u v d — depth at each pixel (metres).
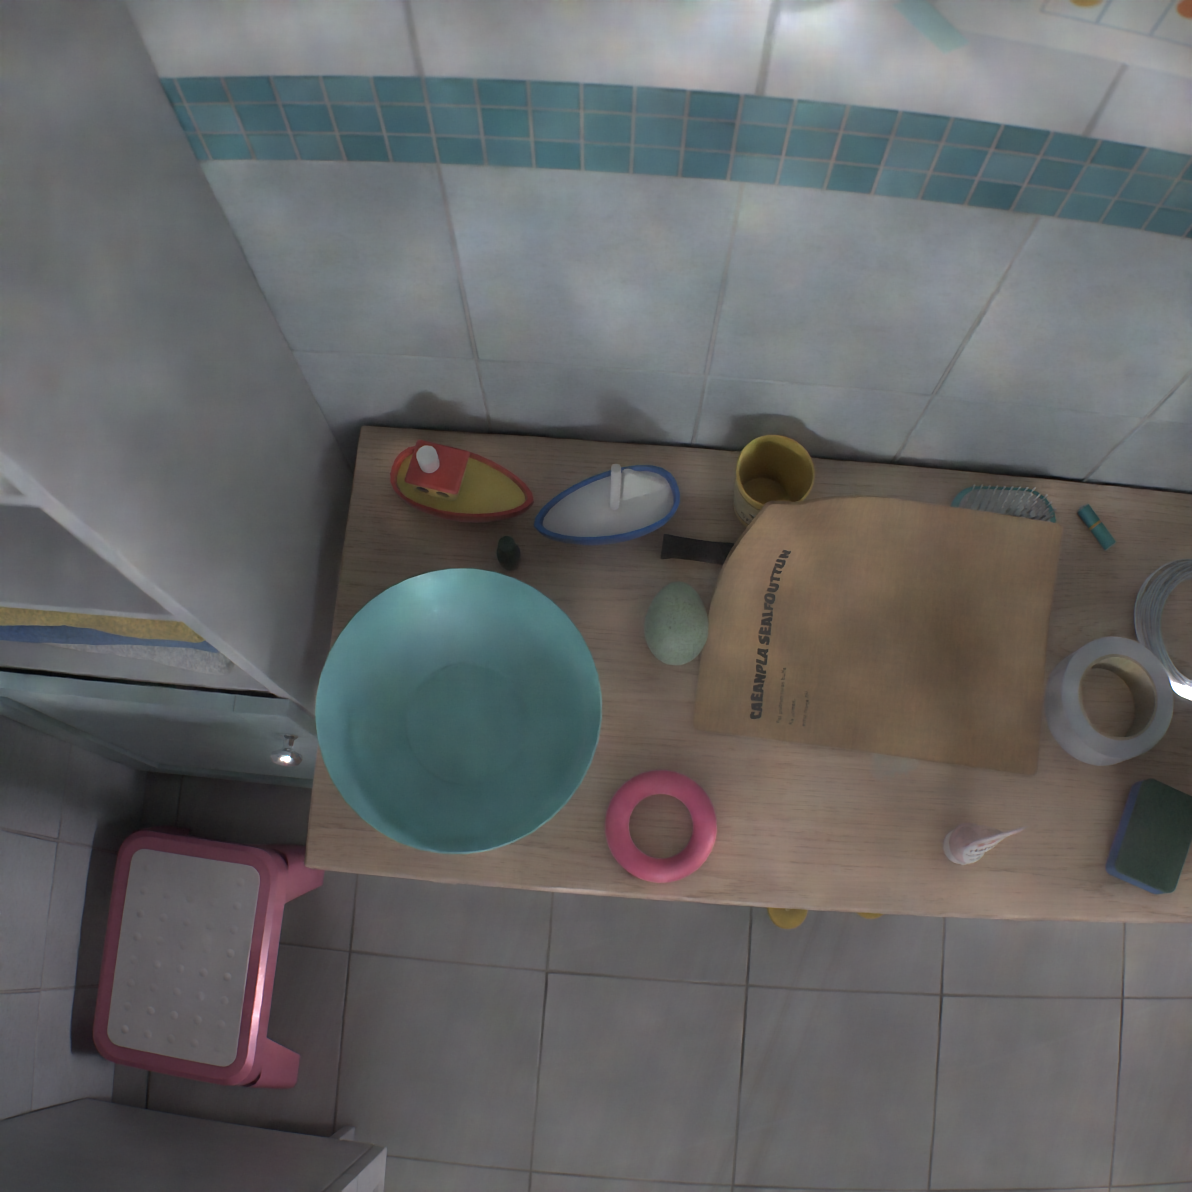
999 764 1.112
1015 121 0.677
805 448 1.189
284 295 0.965
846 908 1.083
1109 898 1.082
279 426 1.045
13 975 1.414
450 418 1.188
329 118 0.733
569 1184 1.716
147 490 0.757
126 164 0.663
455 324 0.998
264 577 1.038
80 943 1.628
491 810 1.088
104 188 0.639
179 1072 1.564
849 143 0.720
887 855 1.095
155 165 0.707
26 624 1.037
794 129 0.714
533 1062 1.763
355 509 1.183
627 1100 1.748
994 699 1.128
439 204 0.825
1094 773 1.113
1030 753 1.114
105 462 0.687
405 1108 1.744
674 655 1.097
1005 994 1.783
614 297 0.936
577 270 0.901
